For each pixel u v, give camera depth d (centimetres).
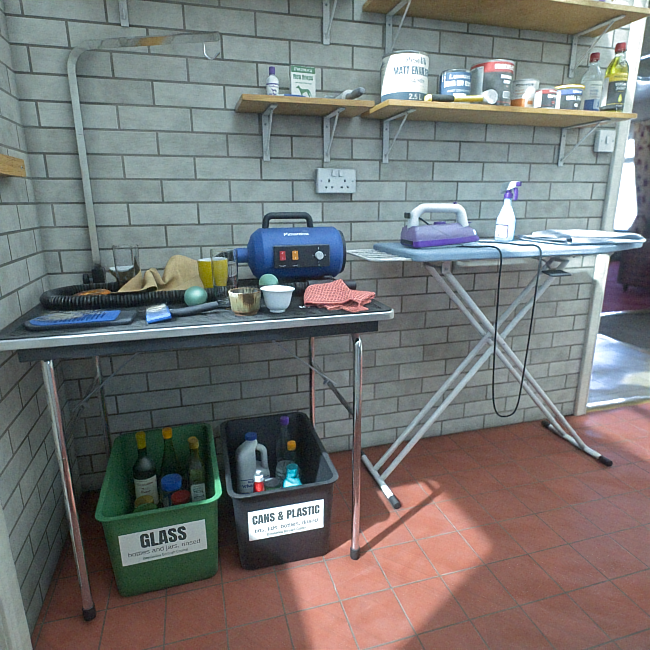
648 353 326.0
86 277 152.1
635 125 771.8
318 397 191.6
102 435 170.5
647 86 679.4
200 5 145.7
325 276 150.7
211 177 159.1
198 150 155.8
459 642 114.0
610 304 479.5
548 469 186.9
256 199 165.0
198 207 160.3
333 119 165.7
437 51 170.0
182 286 134.0
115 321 105.4
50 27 136.5
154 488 158.4
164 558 127.1
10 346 96.1
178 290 127.2
